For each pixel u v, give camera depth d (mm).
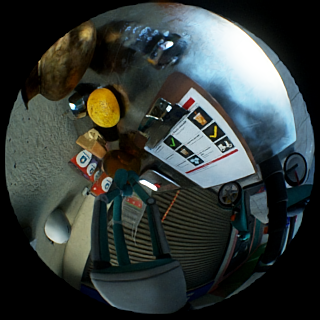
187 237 1147
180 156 177
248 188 854
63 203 349
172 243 1017
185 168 201
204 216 1464
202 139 129
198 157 161
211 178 195
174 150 170
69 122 226
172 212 1235
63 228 226
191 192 1539
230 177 167
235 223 765
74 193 489
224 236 1460
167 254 55
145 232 964
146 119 117
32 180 97
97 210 70
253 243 1978
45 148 150
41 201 142
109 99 108
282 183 158
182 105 102
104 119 125
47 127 130
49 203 203
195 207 1445
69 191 408
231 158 131
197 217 1378
